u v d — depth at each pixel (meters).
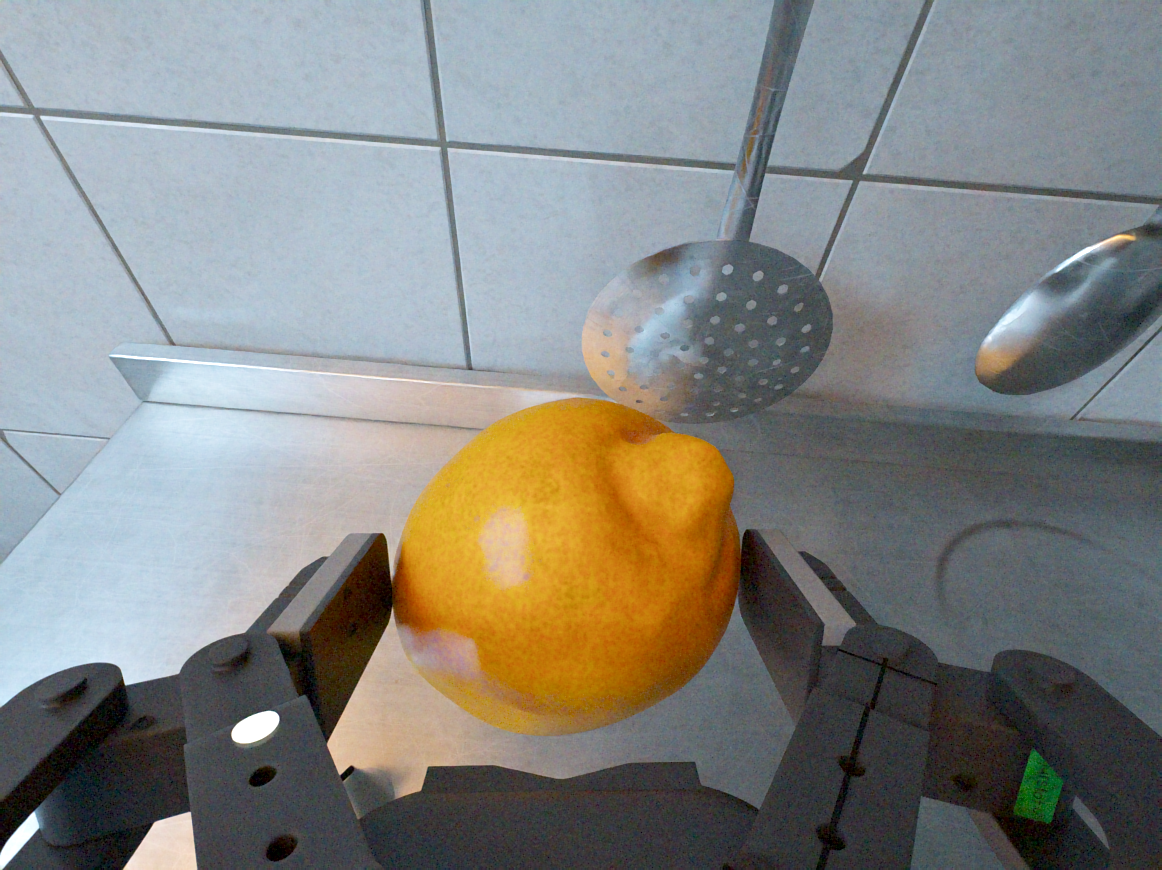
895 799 0.053
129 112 0.268
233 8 0.235
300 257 0.319
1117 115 0.242
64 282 0.343
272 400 0.365
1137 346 0.325
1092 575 0.319
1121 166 0.256
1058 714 0.069
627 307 0.255
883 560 0.319
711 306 0.247
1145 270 0.222
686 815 0.058
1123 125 0.244
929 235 0.285
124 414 0.428
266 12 0.235
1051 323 0.244
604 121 0.257
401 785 0.232
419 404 0.359
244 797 0.053
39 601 0.278
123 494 0.323
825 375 0.355
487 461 0.107
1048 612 0.302
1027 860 0.071
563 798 0.060
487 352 0.360
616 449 0.108
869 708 0.064
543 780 0.063
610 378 0.294
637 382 0.290
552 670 0.098
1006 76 0.234
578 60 0.240
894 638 0.081
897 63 0.234
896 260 0.296
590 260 0.308
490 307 0.335
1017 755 0.074
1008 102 0.241
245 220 0.304
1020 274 0.297
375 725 0.247
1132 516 0.350
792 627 0.098
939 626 0.293
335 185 0.287
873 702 0.071
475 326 0.346
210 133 0.272
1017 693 0.073
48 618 0.272
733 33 0.230
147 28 0.242
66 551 0.297
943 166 0.261
